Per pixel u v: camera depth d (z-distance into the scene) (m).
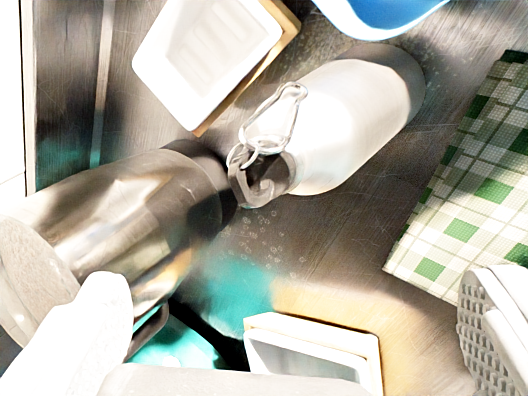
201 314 0.604
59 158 0.565
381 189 0.368
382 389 0.454
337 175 0.274
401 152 0.346
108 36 0.498
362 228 0.394
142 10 0.454
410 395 0.435
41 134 0.519
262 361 0.502
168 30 0.396
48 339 0.131
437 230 0.345
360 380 0.408
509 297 0.104
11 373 0.121
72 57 0.487
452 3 0.287
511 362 0.090
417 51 0.310
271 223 0.459
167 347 0.595
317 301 0.462
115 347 0.154
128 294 0.167
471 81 0.297
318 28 0.348
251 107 0.417
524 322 0.096
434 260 0.357
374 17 0.302
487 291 0.107
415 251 0.364
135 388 0.059
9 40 0.454
